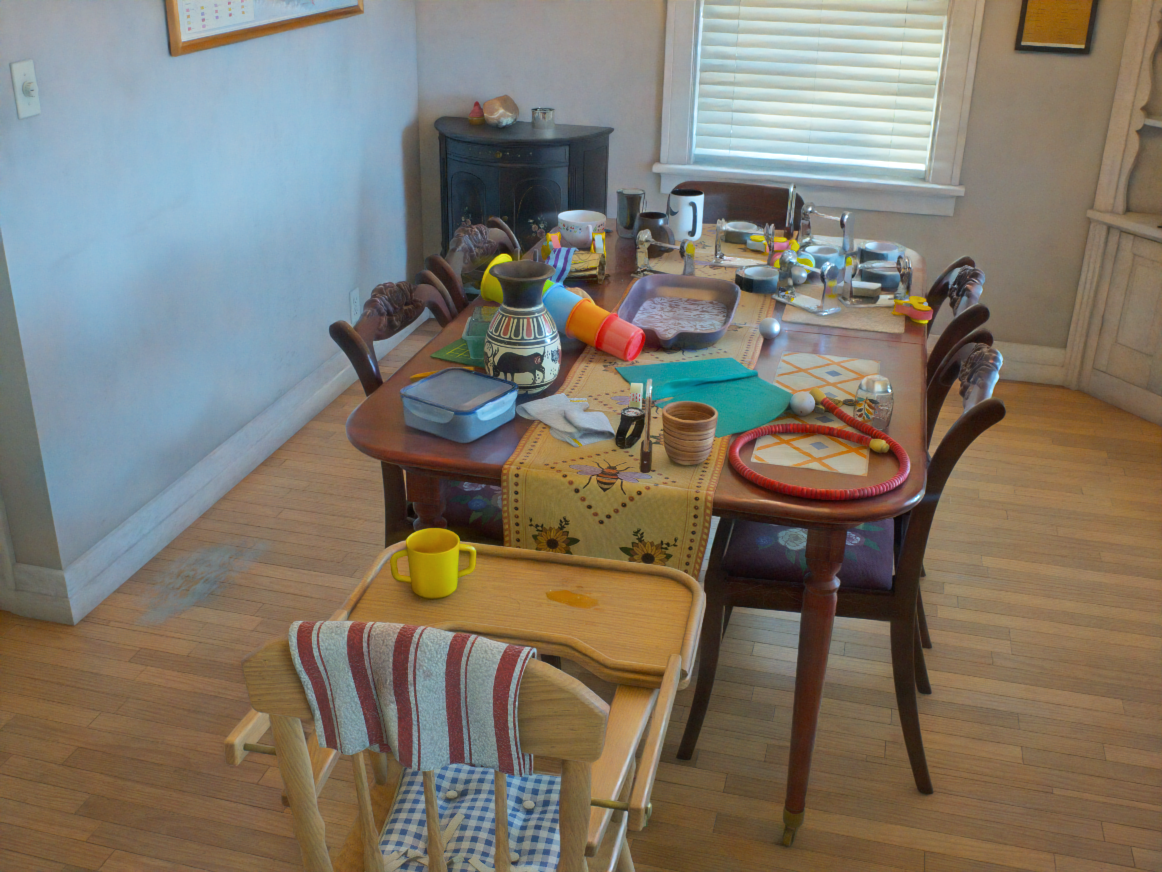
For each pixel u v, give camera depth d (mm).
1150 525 3382
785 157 4299
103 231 2801
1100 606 2994
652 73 4281
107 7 2712
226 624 2854
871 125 4193
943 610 2966
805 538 2331
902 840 2247
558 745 1114
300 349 3852
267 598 2960
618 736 1345
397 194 4459
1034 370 4331
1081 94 3955
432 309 2586
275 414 3709
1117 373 4128
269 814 2279
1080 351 4225
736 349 2420
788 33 4129
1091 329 4191
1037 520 3397
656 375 2280
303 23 3548
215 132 3212
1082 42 3874
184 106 3057
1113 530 3352
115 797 2311
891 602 2209
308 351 3909
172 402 3172
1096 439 3906
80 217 2714
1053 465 3724
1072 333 4243
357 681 1120
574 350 2402
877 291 2726
